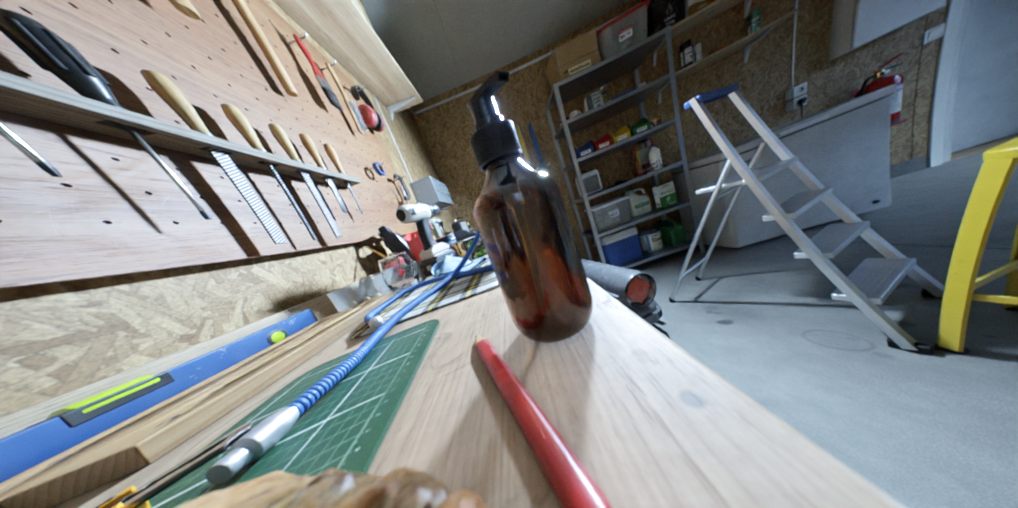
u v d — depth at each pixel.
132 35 0.519
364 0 1.388
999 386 0.879
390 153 1.437
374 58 1.279
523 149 2.345
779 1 2.233
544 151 2.414
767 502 0.067
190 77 0.562
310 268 0.644
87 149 0.409
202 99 0.560
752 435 0.079
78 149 0.403
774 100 2.356
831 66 2.323
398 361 0.207
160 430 0.233
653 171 2.113
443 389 0.151
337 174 0.760
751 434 0.079
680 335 1.316
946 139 2.450
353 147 1.012
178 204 0.452
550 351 0.147
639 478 0.076
